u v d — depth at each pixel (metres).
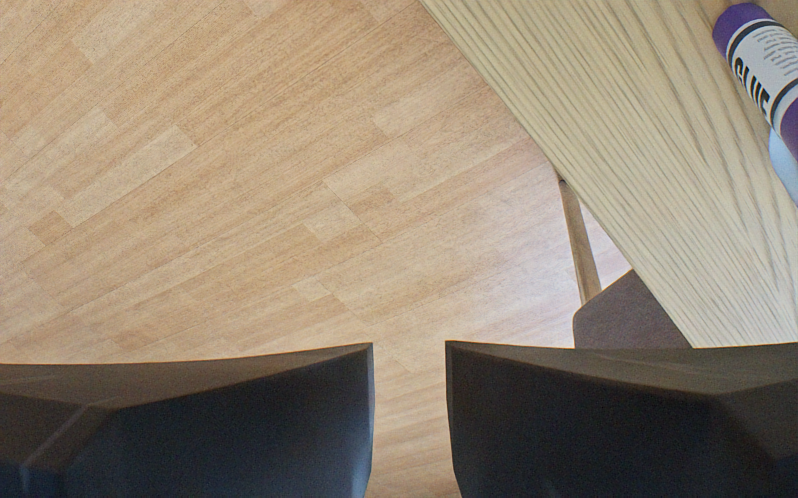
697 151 0.202
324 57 1.075
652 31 0.190
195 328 1.468
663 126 0.202
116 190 1.323
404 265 1.231
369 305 1.301
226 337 1.456
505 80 0.208
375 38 1.039
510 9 0.198
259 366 0.053
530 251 1.150
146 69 1.170
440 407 1.407
